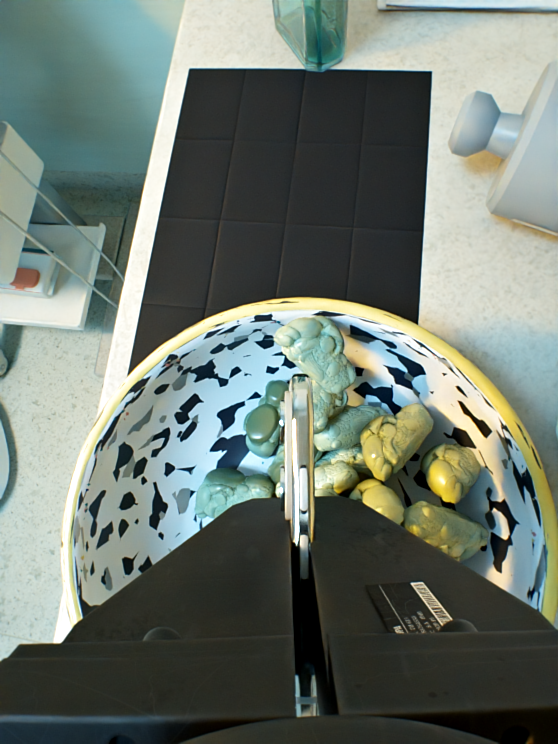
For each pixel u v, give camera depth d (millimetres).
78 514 253
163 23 856
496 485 261
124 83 1011
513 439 236
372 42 392
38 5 844
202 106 396
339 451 300
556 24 376
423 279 341
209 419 320
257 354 302
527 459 232
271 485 300
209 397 313
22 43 932
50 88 1049
